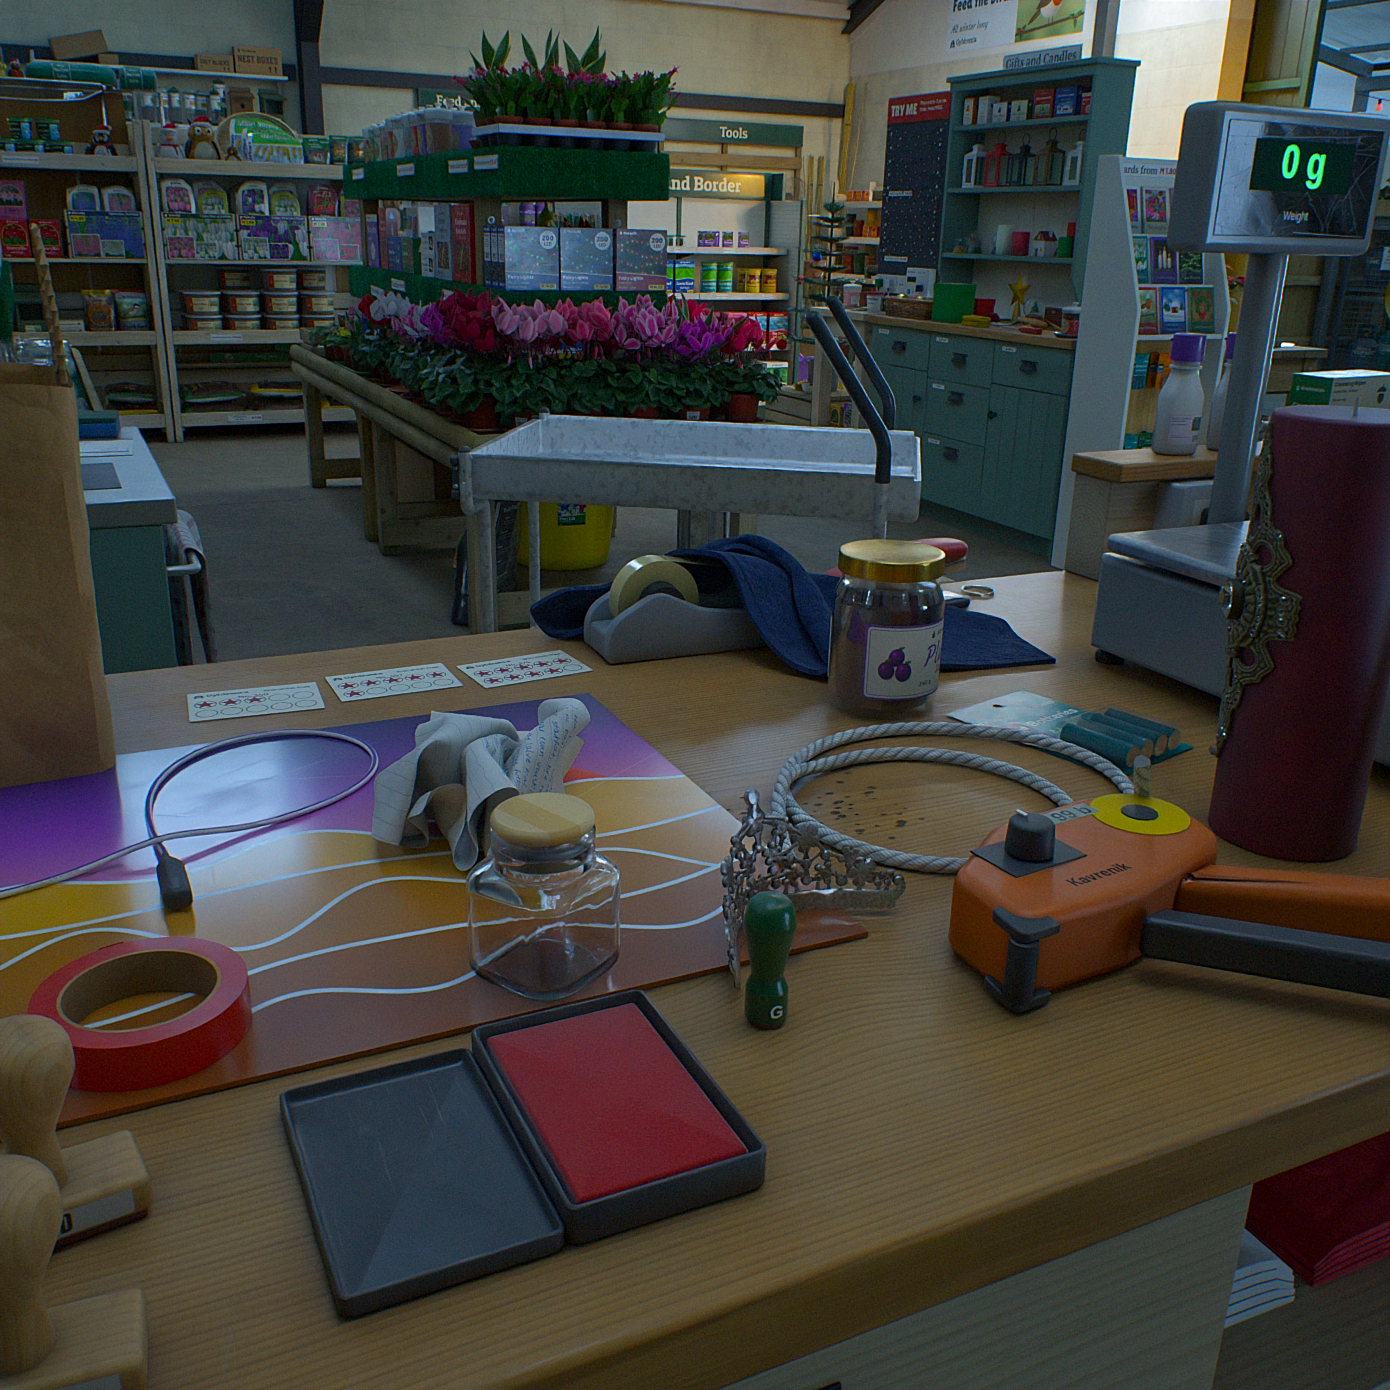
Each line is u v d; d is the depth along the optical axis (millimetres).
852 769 803
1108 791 780
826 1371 464
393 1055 517
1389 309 10277
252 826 694
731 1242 426
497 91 3863
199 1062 498
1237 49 8088
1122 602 973
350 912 616
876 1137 478
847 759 801
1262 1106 501
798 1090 502
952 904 592
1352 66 11766
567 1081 481
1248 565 678
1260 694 685
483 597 2863
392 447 4968
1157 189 4784
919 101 6225
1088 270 4821
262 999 546
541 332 3762
